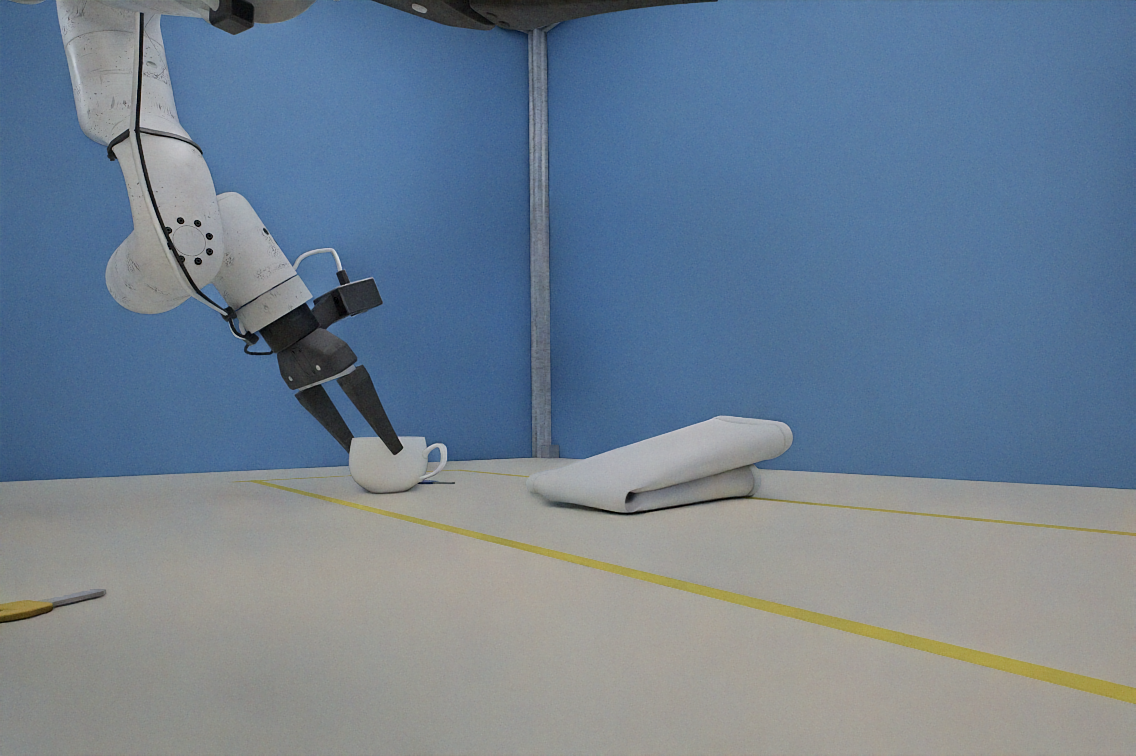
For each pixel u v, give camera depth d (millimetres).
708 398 1257
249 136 1320
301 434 1340
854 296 1047
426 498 779
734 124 1231
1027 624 283
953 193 941
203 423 1249
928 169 968
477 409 1548
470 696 216
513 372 1604
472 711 205
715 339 1249
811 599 326
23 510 713
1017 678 225
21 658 257
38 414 1120
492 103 1616
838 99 1077
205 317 1261
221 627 293
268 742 186
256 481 1037
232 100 1308
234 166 1303
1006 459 882
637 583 362
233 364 1282
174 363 1230
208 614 313
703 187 1281
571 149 1588
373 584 367
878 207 1022
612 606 318
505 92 1637
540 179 1639
